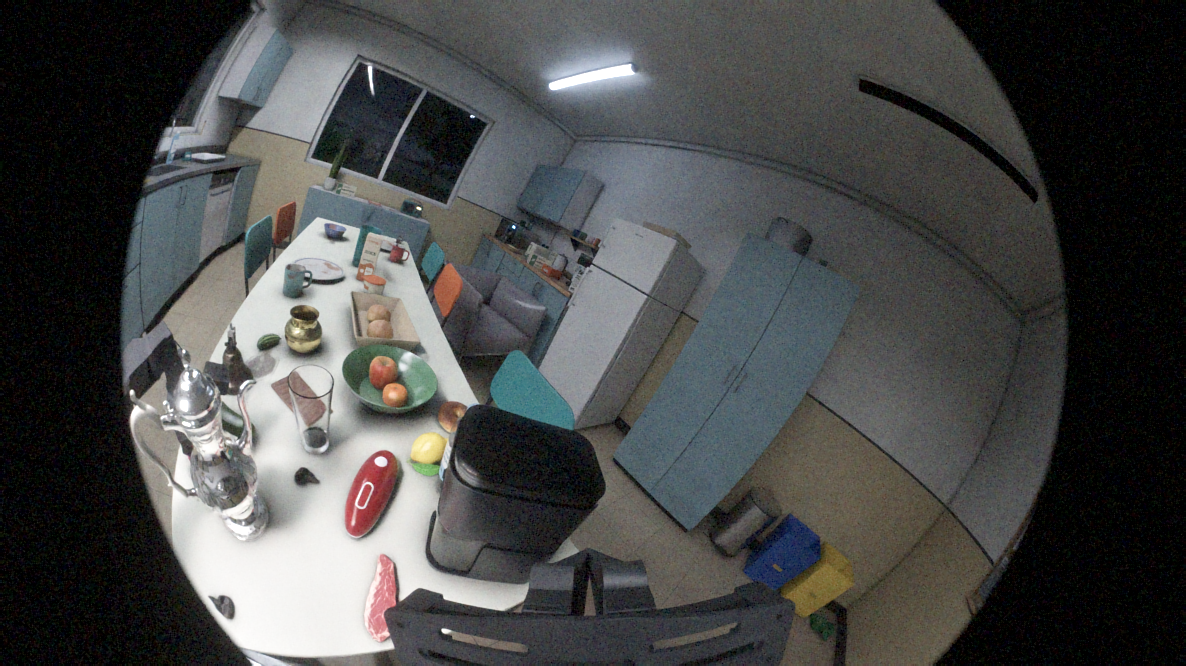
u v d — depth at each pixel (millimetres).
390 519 320
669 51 1236
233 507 83
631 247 1946
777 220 1544
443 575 288
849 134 979
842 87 713
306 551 170
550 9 1112
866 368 1326
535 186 3402
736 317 1568
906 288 1150
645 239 1879
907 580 512
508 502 250
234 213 963
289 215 917
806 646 658
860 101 700
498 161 3108
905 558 696
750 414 1433
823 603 862
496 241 3244
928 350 1001
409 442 487
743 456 1412
